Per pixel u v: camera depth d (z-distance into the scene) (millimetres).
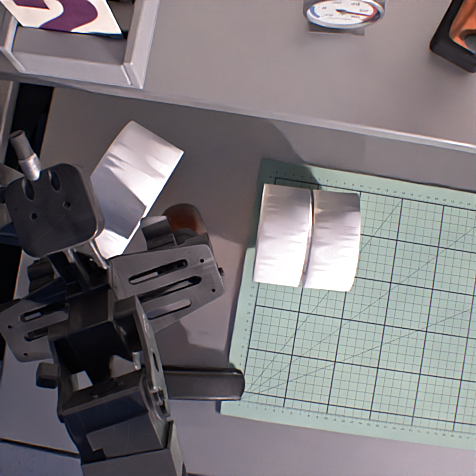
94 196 429
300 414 830
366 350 836
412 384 832
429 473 825
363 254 847
